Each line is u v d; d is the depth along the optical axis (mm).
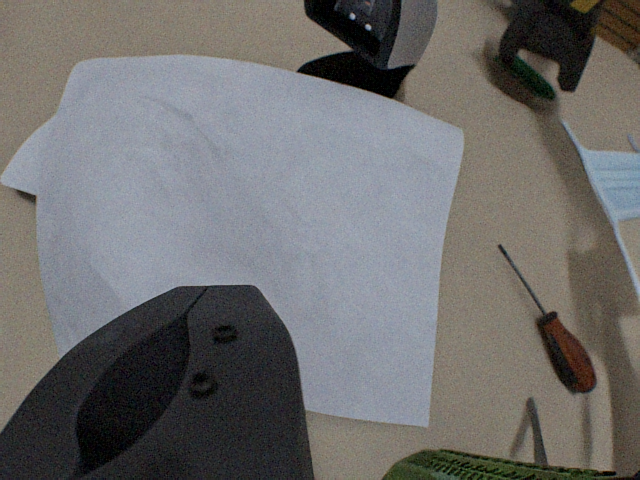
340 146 261
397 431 220
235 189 213
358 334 225
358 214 259
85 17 323
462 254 282
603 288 300
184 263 139
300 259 223
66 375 71
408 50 238
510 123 363
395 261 259
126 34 319
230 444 57
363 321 231
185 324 102
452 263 277
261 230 210
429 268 267
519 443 228
